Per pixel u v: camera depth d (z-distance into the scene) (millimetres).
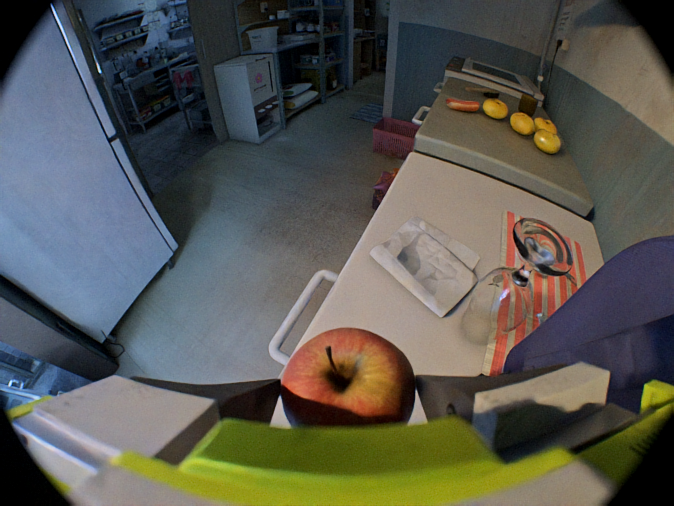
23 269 545
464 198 510
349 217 1679
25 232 534
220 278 1386
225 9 1601
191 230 1631
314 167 2051
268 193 1852
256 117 2115
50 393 755
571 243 425
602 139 521
